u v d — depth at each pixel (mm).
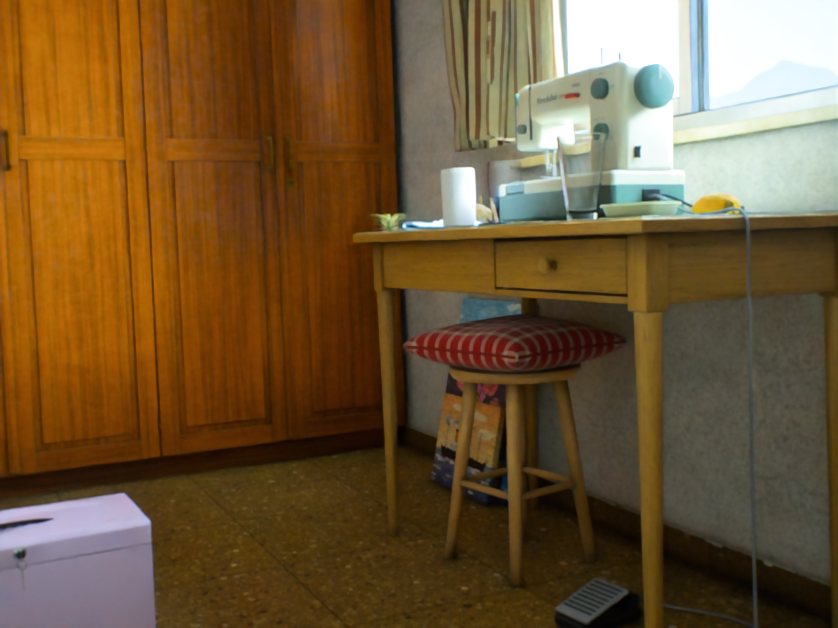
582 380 2410
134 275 2893
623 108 1651
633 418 2234
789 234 1540
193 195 2967
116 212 2864
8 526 1552
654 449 1427
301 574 2086
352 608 1882
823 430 1740
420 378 3267
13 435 2749
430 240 1955
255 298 3070
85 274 2831
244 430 3068
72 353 2823
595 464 2380
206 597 1968
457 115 2625
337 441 3292
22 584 1479
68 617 1514
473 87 2444
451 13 2557
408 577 2045
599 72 1695
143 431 2923
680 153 2040
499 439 2574
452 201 1942
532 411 2500
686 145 2022
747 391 1904
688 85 2068
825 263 1581
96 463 2864
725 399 1960
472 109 2453
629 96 1651
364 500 2669
